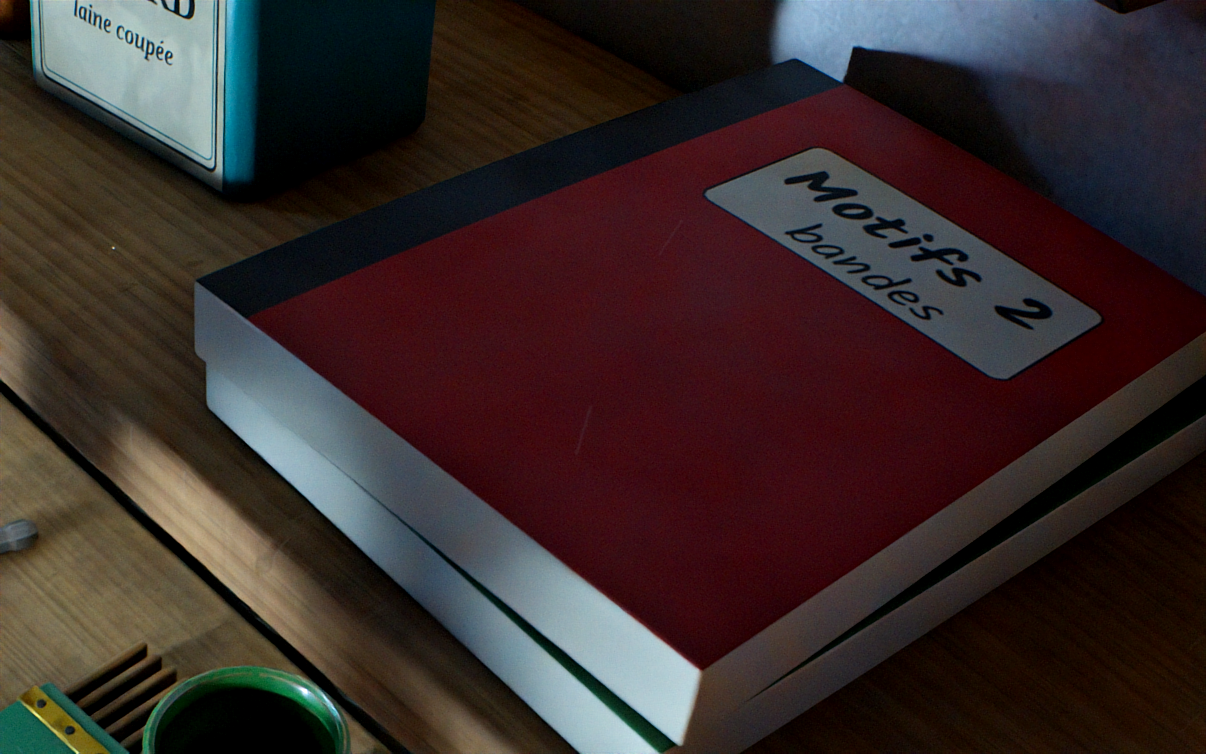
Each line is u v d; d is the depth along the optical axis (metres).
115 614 0.902
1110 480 0.393
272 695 0.761
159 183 0.460
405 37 0.459
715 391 0.357
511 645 0.340
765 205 0.412
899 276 0.398
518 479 0.331
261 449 0.384
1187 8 0.394
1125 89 0.420
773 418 0.354
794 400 0.359
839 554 0.328
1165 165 0.424
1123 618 0.385
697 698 0.309
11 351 0.421
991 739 0.355
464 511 0.332
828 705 0.356
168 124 0.455
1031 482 0.371
